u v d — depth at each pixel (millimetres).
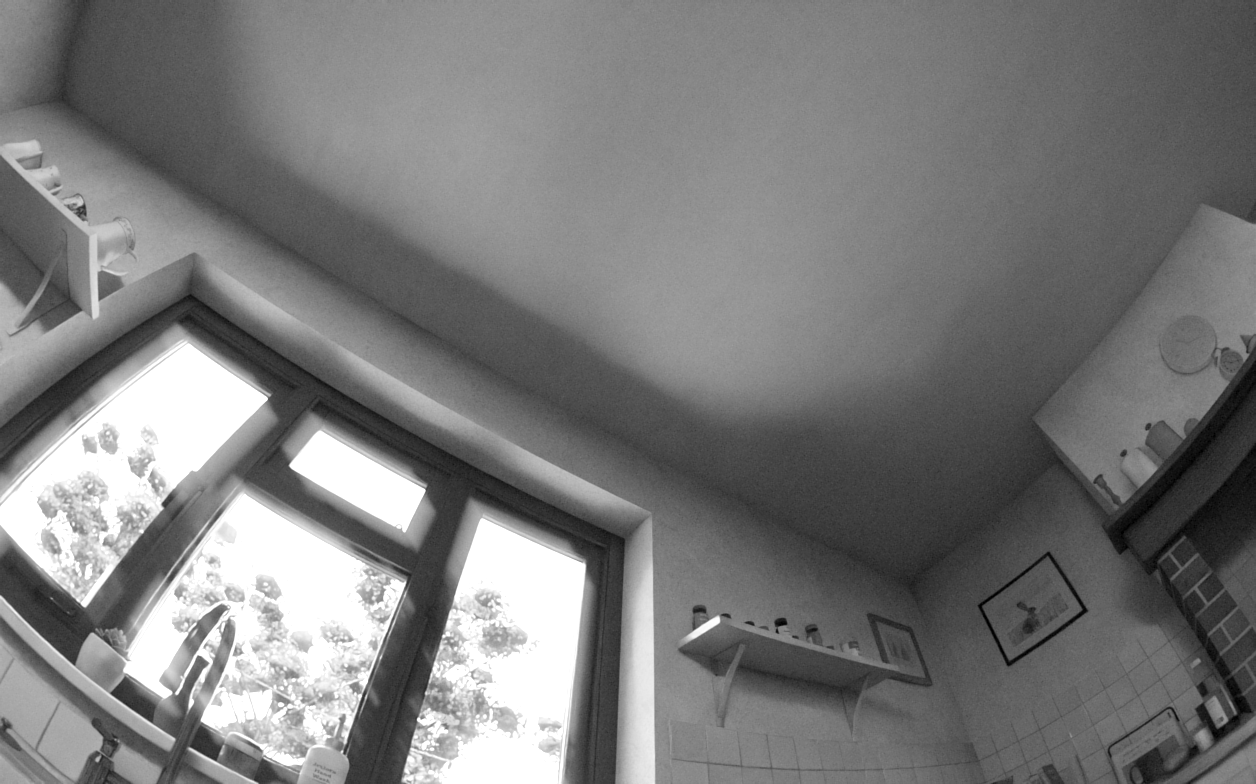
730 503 1717
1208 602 642
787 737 984
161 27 768
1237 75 667
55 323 523
